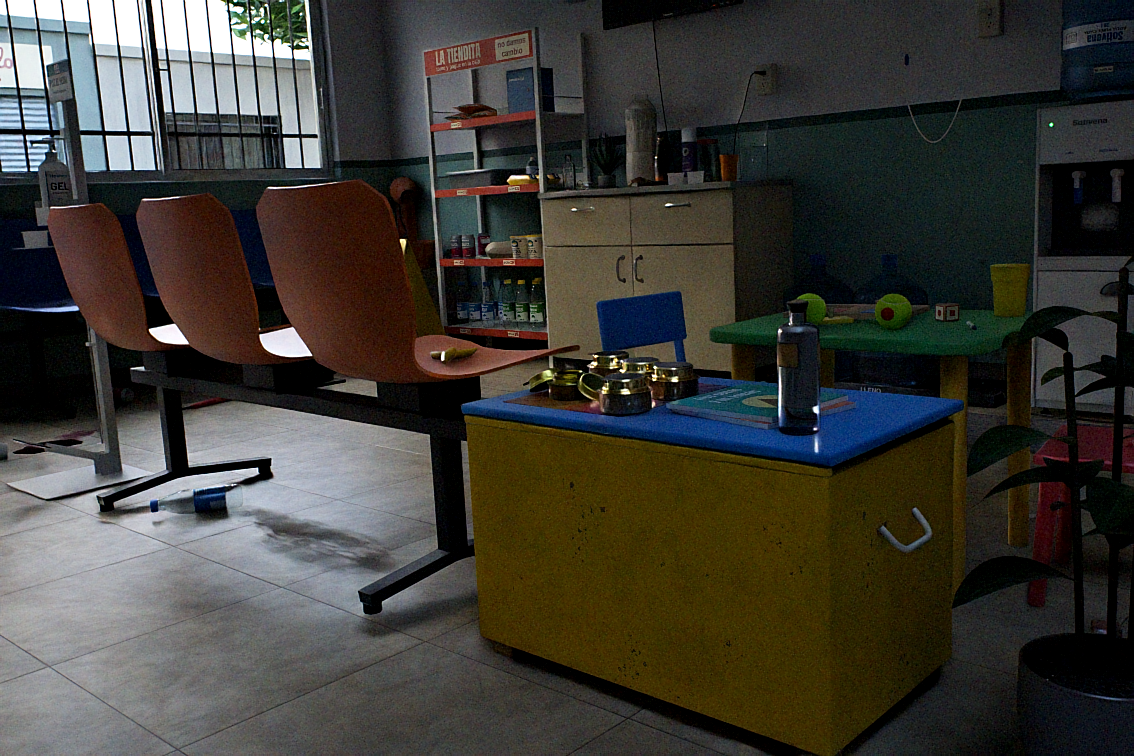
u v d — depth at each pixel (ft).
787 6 13.543
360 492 9.345
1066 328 10.705
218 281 7.281
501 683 5.448
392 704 5.277
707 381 5.931
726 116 14.416
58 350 15.276
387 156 19.355
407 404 6.746
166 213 7.400
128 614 6.688
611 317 7.946
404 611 6.499
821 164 13.563
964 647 5.594
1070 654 4.298
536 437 5.259
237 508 9.027
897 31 12.617
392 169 19.452
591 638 5.216
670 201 13.535
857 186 13.273
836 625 4.318
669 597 4.826
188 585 7.168
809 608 4.318
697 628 4.741
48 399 14.087
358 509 8.809
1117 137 10.116
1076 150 10.381
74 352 15.447
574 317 14.992
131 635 6.342
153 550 7.976
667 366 5.419
